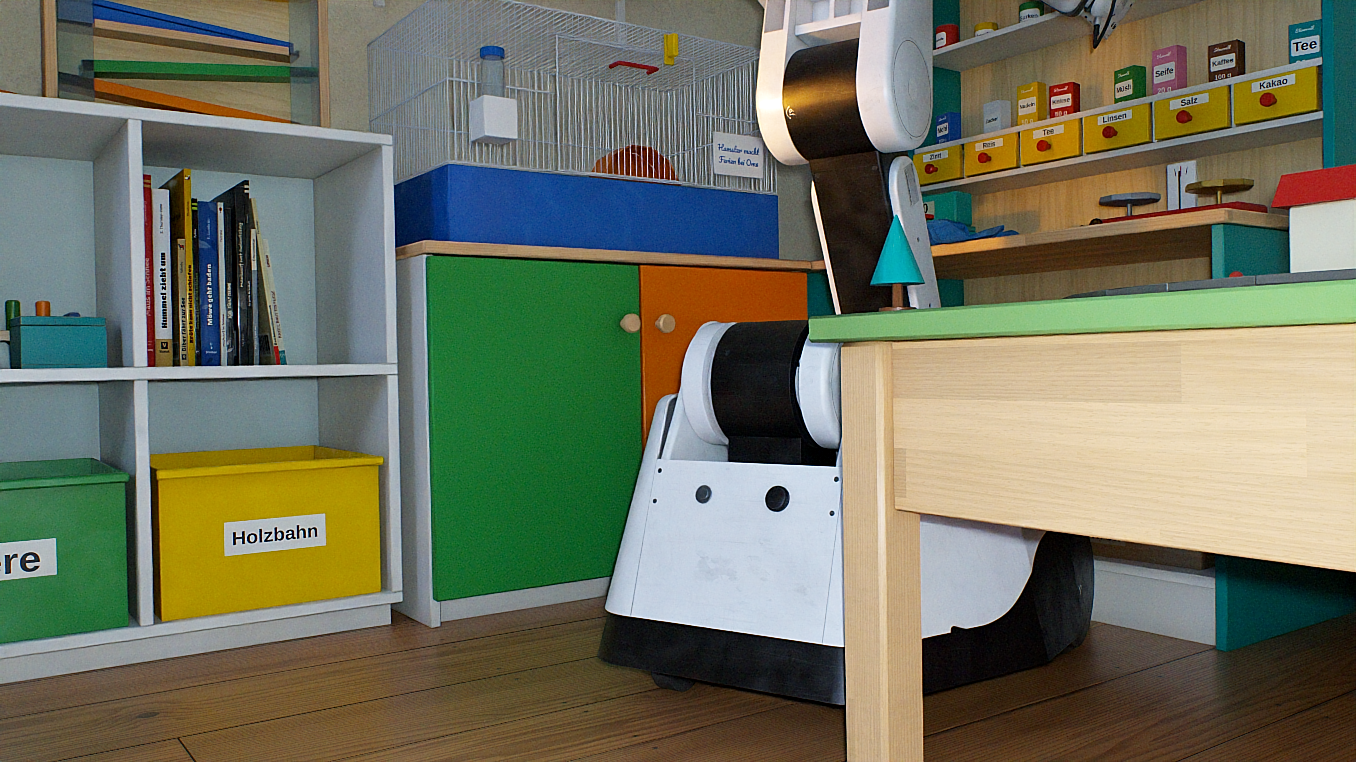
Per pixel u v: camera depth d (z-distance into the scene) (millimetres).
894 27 1397
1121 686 1381
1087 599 1565
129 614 1629
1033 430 872
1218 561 1537
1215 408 749
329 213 1978
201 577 1607
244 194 1728
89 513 1523
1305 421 701
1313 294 661
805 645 1174
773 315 2137
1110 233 1653
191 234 1683
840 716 1284
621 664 1296
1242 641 1552
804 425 1379
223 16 1885
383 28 2163
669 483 1327
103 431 1807
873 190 1492
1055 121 2129
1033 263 2119
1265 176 1956
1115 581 1692
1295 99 1749
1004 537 1278
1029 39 2268
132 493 1576
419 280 1760
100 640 1518
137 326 1544
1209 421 753
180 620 1584
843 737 1212
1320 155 1878
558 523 1864
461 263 1762
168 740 1239
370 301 1811
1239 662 1478
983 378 911
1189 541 767
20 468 1763
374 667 1530
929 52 1494
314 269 2056
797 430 1274
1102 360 820
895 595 1001
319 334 2043
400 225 1960
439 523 1741
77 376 1501
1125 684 1389
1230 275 1429
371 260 1803
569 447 1876
